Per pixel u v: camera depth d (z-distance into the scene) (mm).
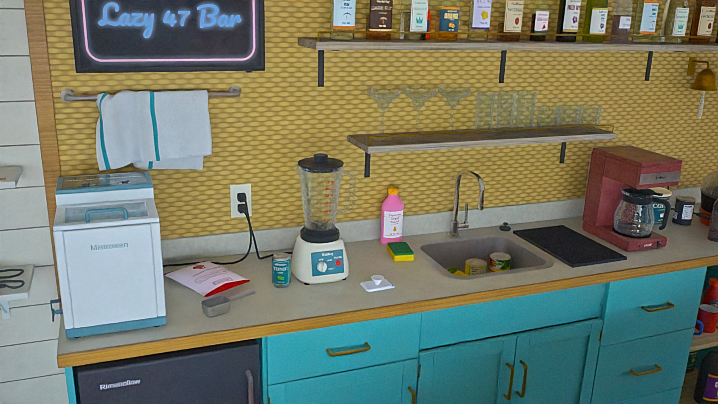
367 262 2209
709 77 2661
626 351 2350
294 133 2207
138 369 1683
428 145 2179
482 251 2479
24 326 2089
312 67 2163
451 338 2058
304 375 1877
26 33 1853
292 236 2297
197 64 1978
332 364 1901
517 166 2582
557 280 2107
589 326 2243
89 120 1960
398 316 1937
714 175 3004
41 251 2041
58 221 1591
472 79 2395
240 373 1796
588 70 2572
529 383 2228
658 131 2799
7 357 2100
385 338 1943
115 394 1680
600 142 2700
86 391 1649
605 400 2386
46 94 1885
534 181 2634
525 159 2586
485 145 2261
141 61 1918
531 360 2200
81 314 1639
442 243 2404
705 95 2839
